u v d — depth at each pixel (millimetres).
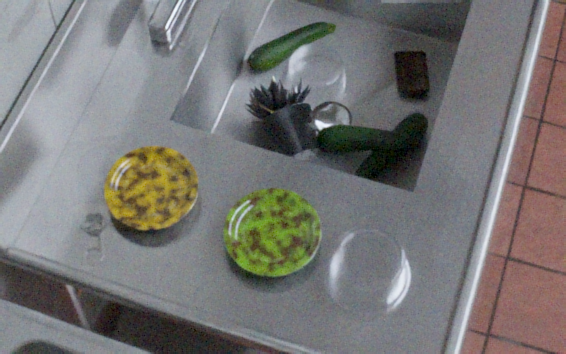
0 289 1740
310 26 2230
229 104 2157
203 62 1949
